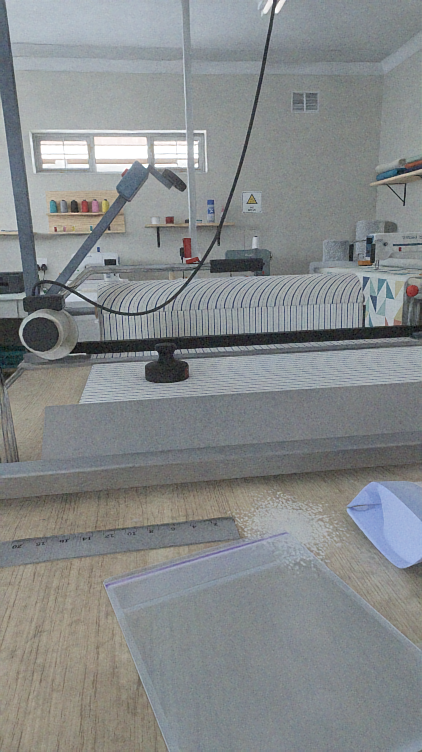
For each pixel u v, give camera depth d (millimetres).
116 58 4277
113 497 545
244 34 3866
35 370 1125
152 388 935
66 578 415
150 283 1537
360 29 3857
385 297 3082
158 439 582
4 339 4779
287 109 4631
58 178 4513
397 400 636
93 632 356
